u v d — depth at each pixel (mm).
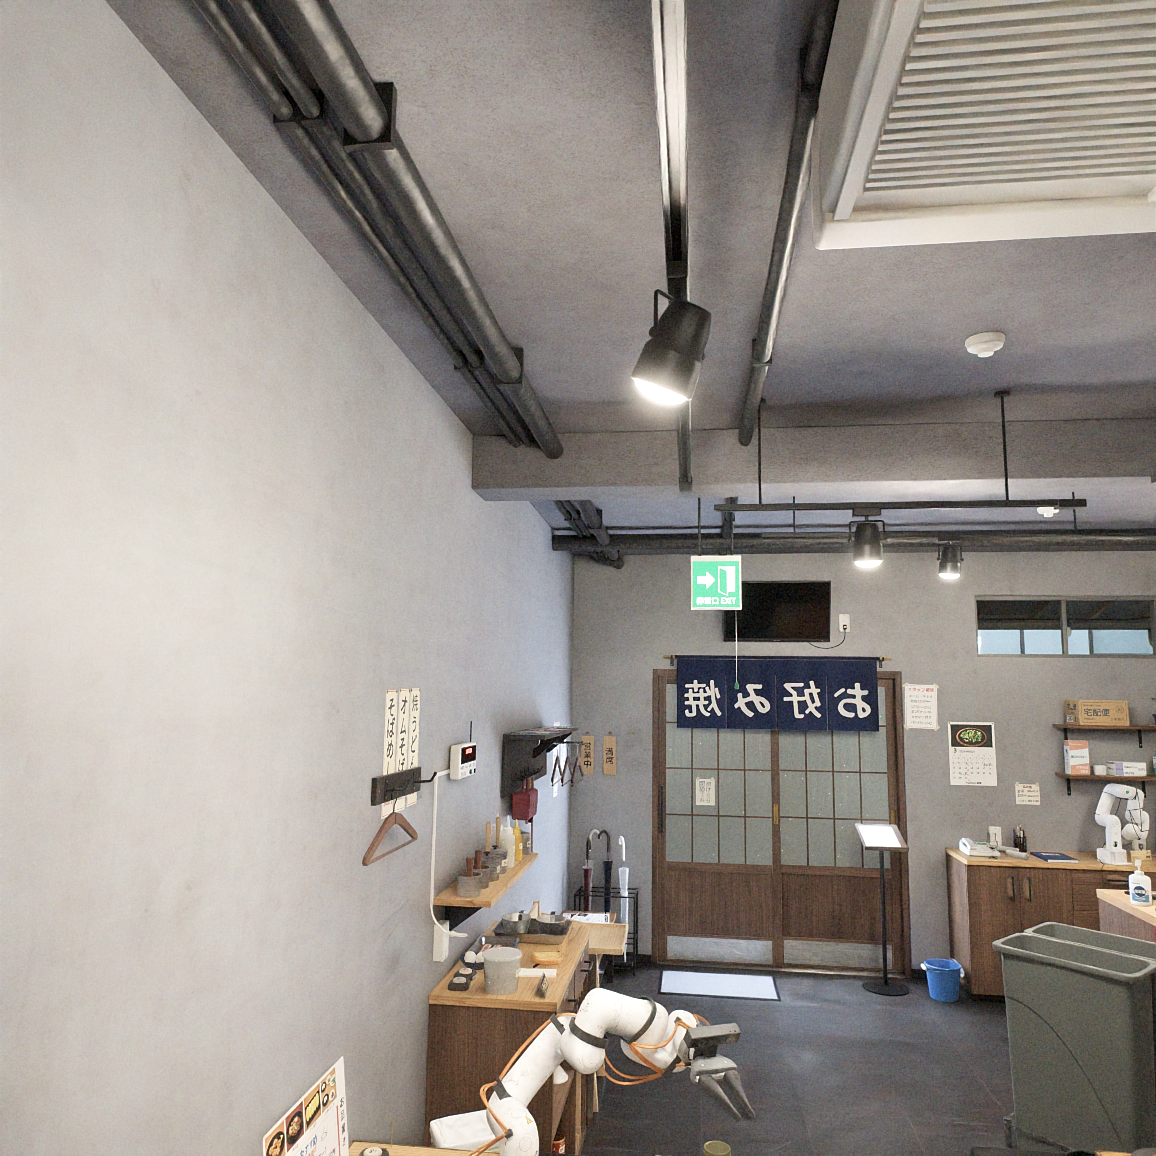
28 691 1108
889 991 5240
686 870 5841
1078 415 3018
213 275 1539
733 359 2561
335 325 2064
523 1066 1826
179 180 1437
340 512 2090
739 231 1856
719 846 5833
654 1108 3741
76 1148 1191
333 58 1231
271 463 1749
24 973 1100
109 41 1266
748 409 2802
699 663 5913
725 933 5765
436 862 2861
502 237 1894
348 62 1255
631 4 1250
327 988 2008
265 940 1718
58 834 1159
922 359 2541
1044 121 1072
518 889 4196
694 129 1524
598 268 2026
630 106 1467
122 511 1291
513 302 2208
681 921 5812
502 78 1404
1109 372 2620
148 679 1352
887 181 1197
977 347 2380
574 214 1799
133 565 1316
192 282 1474
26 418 1106
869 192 1222
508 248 1940
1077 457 3039
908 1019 4823
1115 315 2233
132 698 1313
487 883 2979
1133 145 1116
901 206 1276
